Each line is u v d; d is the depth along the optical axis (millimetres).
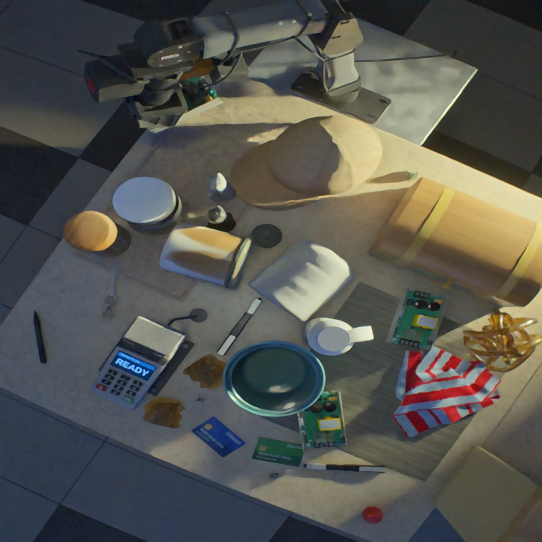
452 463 1143
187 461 1147
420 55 1267
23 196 1949
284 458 1146
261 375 1152
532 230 1059
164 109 932
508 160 1951
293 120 1207
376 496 1138
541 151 1953
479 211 1061
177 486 1861
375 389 1157
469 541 900
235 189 1166
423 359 1148
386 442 1147
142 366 1079
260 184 1165
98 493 1860
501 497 915
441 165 1197
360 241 1184
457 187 1193
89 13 2009
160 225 1108
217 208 1078
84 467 1868
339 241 1184
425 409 1132
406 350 1163
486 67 1981
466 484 1057
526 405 1152
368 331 970
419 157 1199
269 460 1146
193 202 1191
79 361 1166
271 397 1120
